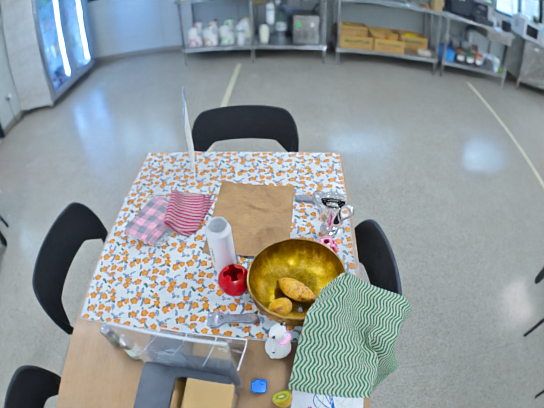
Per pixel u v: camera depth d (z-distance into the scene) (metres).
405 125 2.890
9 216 2.149
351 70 3.795
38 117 3.411
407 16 3.915
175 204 1.107
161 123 2.998
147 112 3.176
